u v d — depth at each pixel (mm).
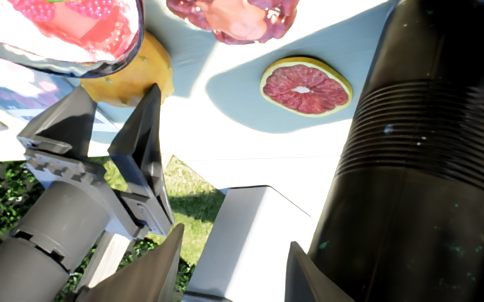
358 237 244
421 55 284
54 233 402
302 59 410
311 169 2361
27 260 388
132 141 405
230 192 2891
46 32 179
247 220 2642
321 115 466
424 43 287
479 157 251
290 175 2499
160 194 459
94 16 154
